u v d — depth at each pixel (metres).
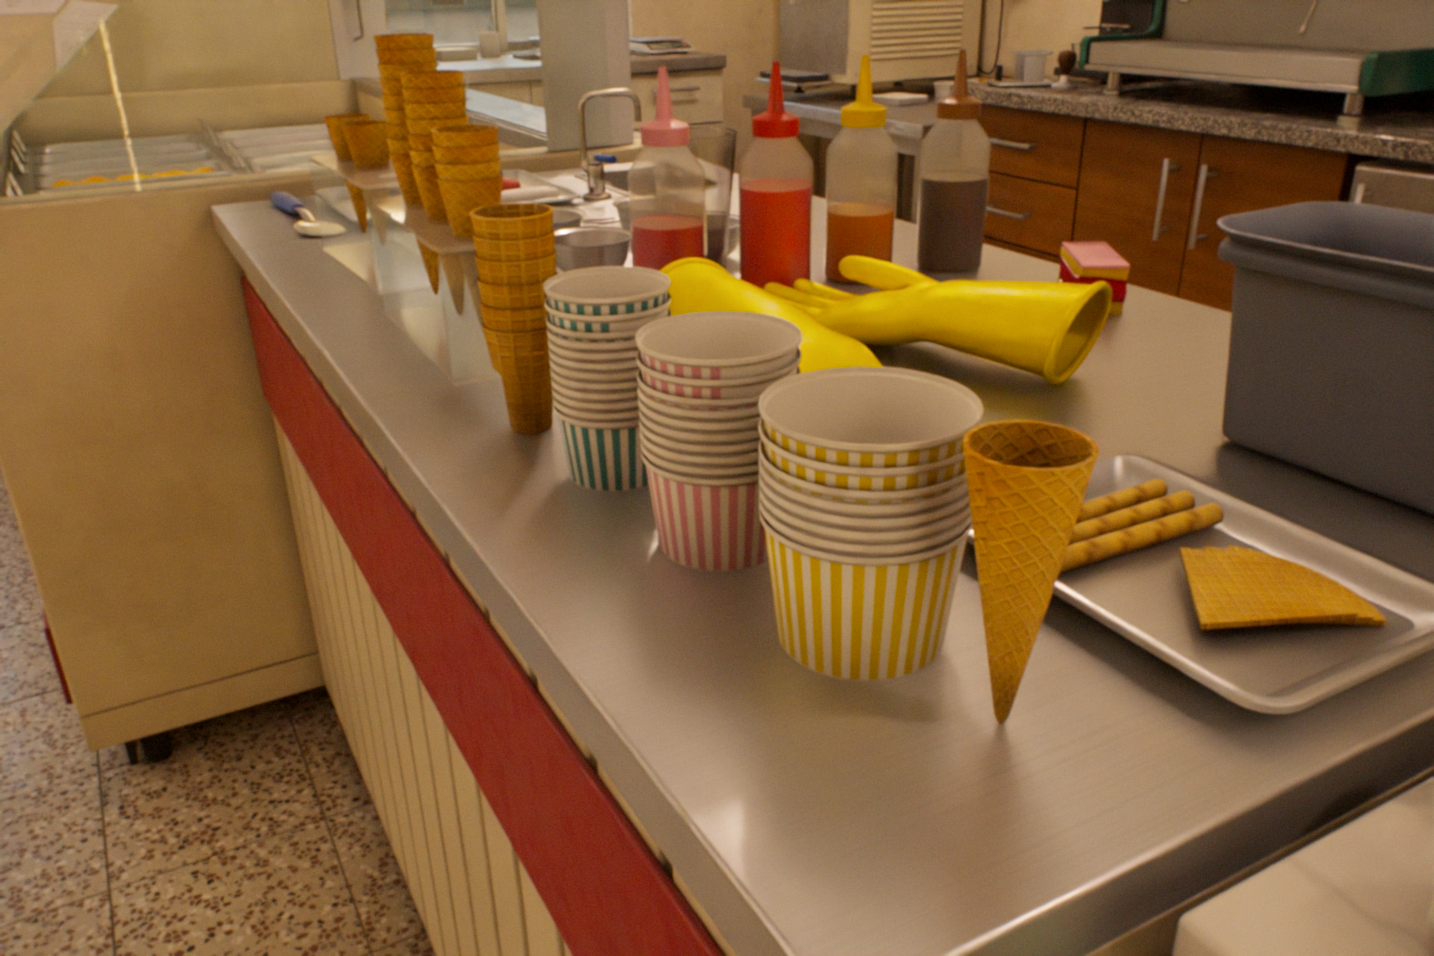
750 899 0.382
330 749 1.893
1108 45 2.488
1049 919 0.378
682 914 0.508
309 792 1.795
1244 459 0.706
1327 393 0.657
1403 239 0.696
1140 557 0.590
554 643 0.528
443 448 0.744
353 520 1.133
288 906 1.577
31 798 1.793
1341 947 0.359
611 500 0.668
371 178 1.152
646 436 0.578
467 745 0.862
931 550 0.472
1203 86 2.701
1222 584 0.543
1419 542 0.603
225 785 1.814
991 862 0.395
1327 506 0.644
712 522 0.571
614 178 1.738
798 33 3.513
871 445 0.439
